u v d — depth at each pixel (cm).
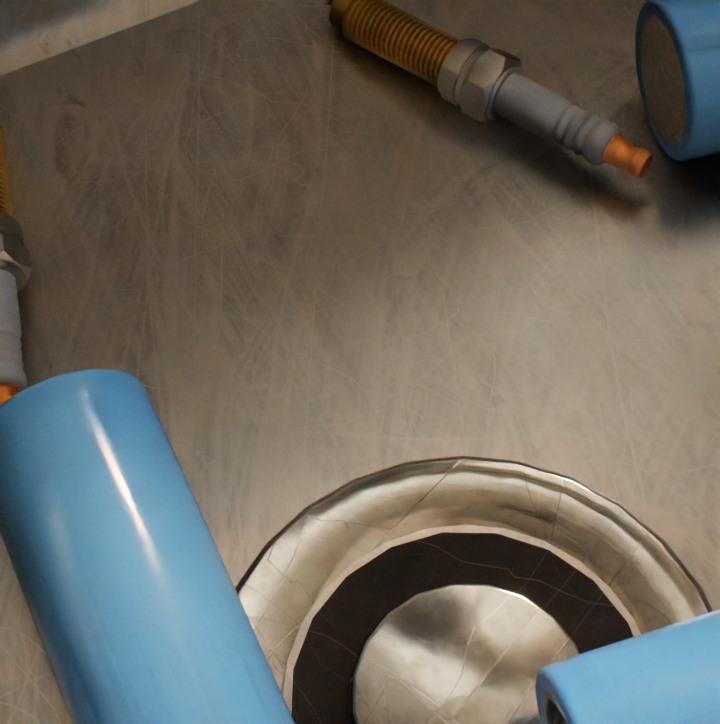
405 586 29.2
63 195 33.2
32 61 34.7
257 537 29.7
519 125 33.2
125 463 26.9
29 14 34.5
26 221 32.9
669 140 32.8
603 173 33.4
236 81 34.5
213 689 25.1
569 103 32.8
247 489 30.1
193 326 31.8
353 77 34.5
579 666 25.6
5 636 28.9
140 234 32.7
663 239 32.6
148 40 35.0
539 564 29.4
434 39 33.5
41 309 31.9
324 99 34.3
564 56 34.7
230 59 34.8
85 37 35.0
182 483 27.6
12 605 29.1
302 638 28.8
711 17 31.1
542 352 31.4
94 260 32.5
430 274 32.3
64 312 31.9
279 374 31.3
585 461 30.4
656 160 33.5
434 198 33.1
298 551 29.4
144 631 25.4
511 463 30.2
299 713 28.2
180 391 31.1
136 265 32.4
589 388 31.1
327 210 33.0
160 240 32.7
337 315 31.8
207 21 35.2
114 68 34.7
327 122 34.0
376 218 32.9
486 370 31.3
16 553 27.0
